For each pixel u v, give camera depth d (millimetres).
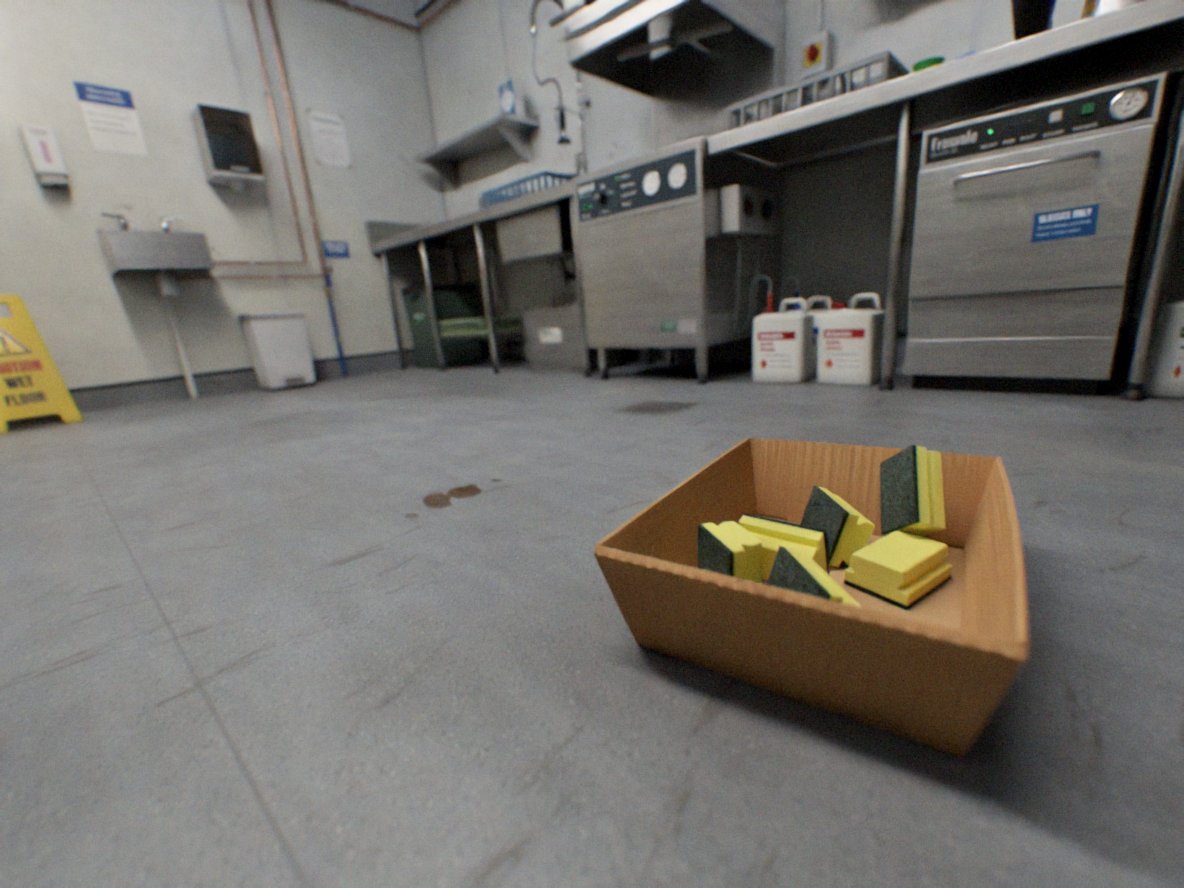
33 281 2468
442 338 3419
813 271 2293
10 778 413
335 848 337
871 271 2141
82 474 1392
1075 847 304
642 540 533
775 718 413
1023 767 355
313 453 1423
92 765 420
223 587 701
